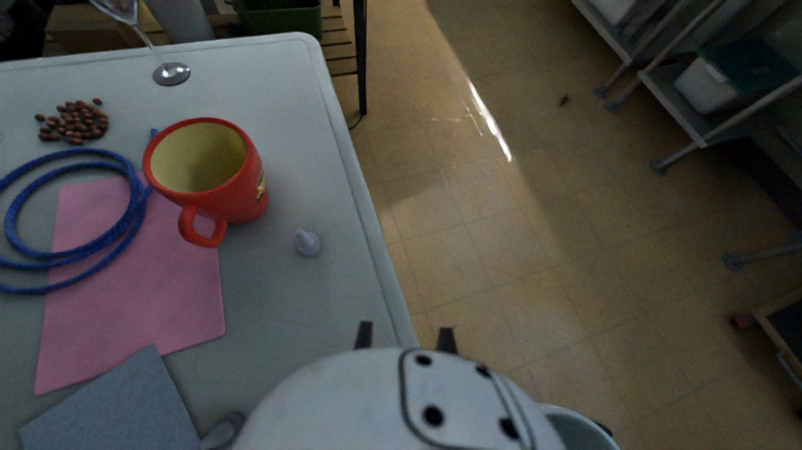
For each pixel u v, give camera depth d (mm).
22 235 350
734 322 1174
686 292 1236
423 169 1350
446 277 1147
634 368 1081
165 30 1113
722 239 1372
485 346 1055
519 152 1457
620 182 1449
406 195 1282
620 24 1575
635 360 1094
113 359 308
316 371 59
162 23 1089
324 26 1329
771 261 1351
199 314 334
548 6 2048
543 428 54
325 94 498
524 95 1636
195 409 299
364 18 1020
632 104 1707
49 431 275
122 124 429
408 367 57
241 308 343
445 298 1112
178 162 328
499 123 1525
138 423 284
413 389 51
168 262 354
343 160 446
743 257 1270
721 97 1268
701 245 1345
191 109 454
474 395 53
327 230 396
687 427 1017
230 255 367
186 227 276
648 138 1603
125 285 338
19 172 377
